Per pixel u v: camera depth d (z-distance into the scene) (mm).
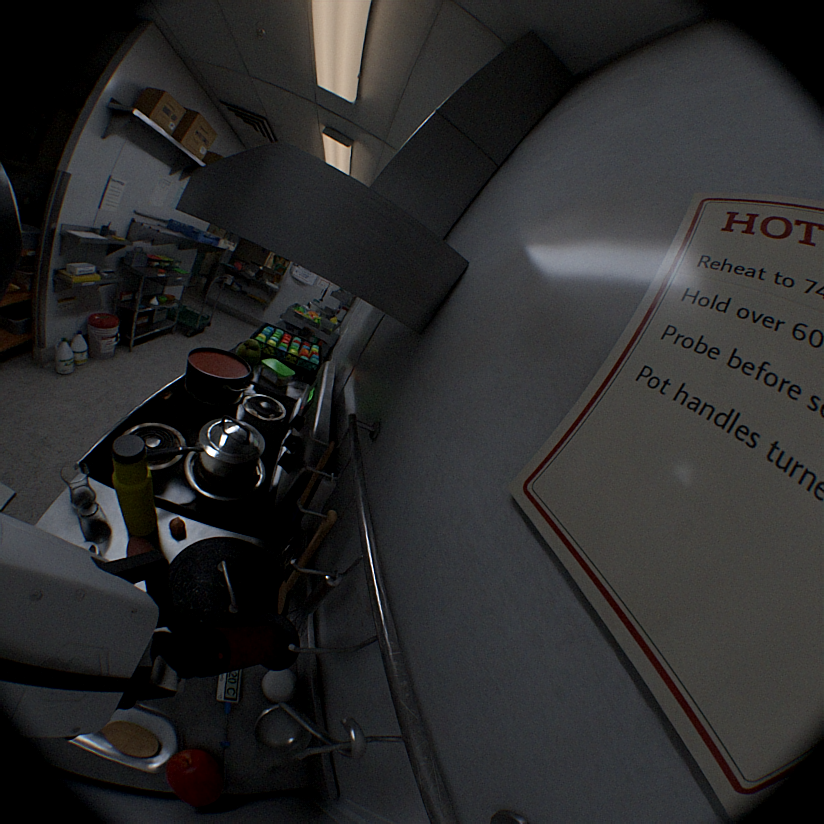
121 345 1388
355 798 90
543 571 115
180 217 1454
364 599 246
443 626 149
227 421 570
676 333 87
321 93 680
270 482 652
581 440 122
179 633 87
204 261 4030
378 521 286
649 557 72
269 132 1178
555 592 104
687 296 82
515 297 224
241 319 3900
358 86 604
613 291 131
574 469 120
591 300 146
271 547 491
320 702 217
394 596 207
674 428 80
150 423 475
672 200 90
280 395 1086
